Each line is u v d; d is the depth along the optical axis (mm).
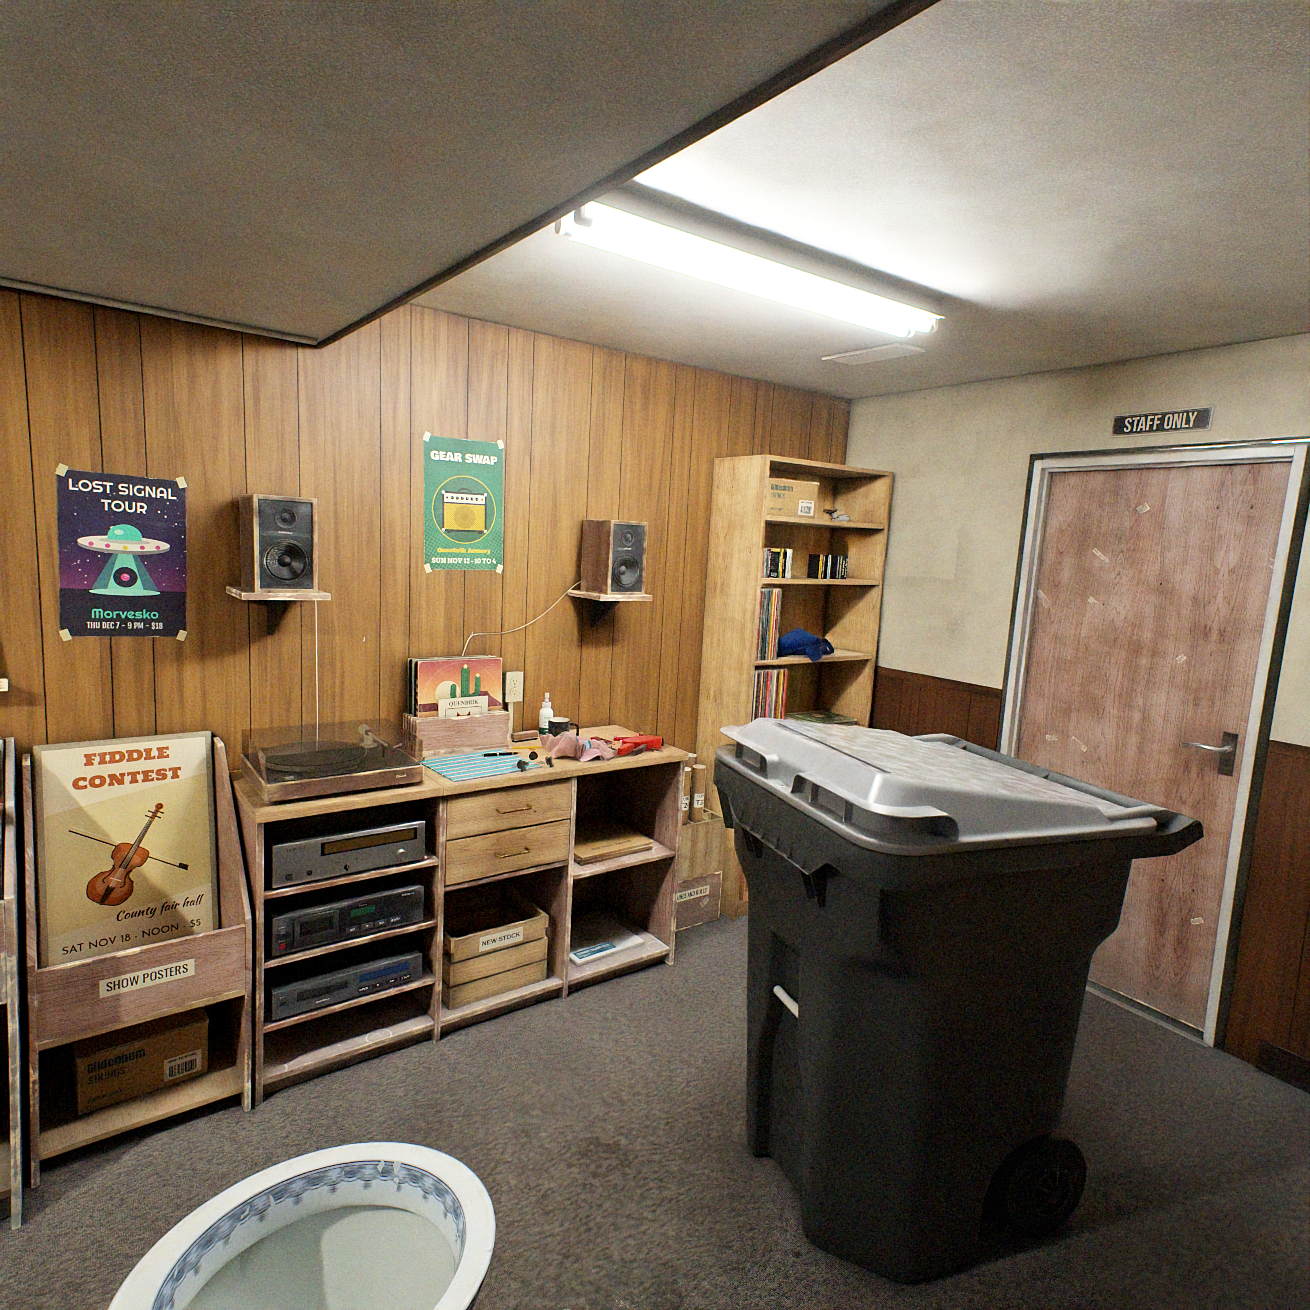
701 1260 1941
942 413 3665
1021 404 3376
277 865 2317
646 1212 2064
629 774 3406
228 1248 1287
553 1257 1929
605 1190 2124
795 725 2228
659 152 1180
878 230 1925
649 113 1096
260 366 2543
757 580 3426
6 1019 2406
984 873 1687
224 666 2601
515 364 3019
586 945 3179
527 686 3237
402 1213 1401
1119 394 3079
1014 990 1846
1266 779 2766
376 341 2727
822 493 4031
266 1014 2420
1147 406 3006
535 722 3282
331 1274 1370
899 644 3892
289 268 1857
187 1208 2027
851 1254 1941
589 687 3409
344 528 2750
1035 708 3432
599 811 3513
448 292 2605
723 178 1693
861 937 1741
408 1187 1390
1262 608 2801
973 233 1921
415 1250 1372
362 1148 1424
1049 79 1310
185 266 1901
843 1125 1895
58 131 1277
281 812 2278
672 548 3556
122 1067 2266
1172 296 2322
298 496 2655
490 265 2318
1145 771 3107
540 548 3184
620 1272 1900
